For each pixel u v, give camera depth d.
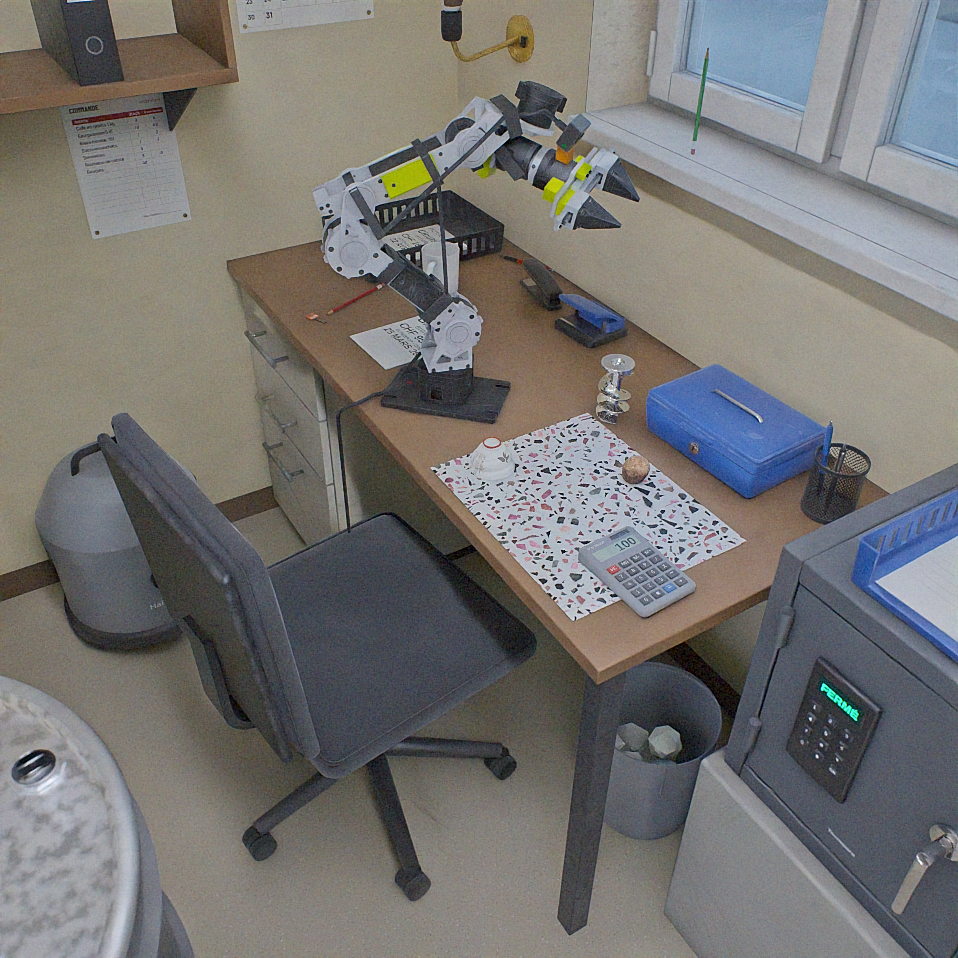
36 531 2.265
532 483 1.498
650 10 1.801
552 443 1.585
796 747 1.256
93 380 2.137
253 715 1.407
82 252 1.974
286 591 1.699
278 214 2.159
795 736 1.251
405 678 1.552
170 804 1.881
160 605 2.107
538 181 1.431
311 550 1.798
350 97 2.101
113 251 2.007
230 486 2.496
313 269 2.101
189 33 1.778
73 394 2.130
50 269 1.958
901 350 1.392
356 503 2.153
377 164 1.431
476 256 2.153
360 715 1.492
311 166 2.139
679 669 1.828
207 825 1.845
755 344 1.647
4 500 2.178
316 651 1.588
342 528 2.171
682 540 1.395
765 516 1.443
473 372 1.764
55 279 1.974
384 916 1.707
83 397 2.146
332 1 1.968
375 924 1.695
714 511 1.451
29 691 1.011
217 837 1.825
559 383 1.738
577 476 1.514
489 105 1.417
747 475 1.446
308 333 1.872
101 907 0.852
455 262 1.968
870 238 1.384
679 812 1.794
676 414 1.538
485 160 1.419
